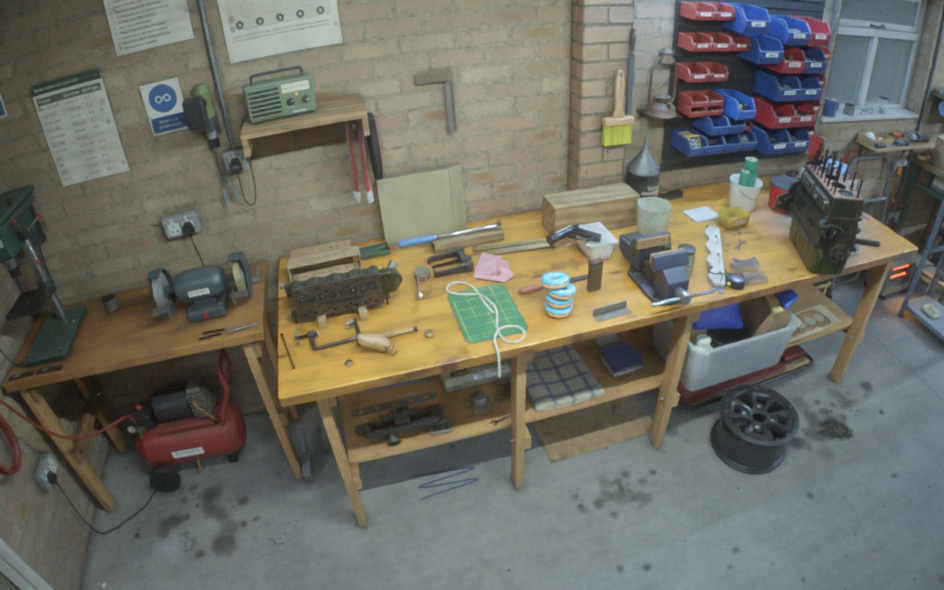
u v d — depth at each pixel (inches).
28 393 72.95
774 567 77.89
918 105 113.17
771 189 98.58
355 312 80.16
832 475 90.30
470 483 96.45
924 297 124.14
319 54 77.10
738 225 94.07
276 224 90.43
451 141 90.68
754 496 89.12
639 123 97.62
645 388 93.16
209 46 71.03
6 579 65.12
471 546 86.33
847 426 98.93
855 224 75.24
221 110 77.00
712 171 108.03
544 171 98.39
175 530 88.90
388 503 93.69
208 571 82.67
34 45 63.15
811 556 78.31
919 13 102.88
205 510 92.54
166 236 85.73
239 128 79.83
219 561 84.28
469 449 102.65
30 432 76.67
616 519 88.52
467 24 80.29
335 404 72.54
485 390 95.02
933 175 119.45
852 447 94.67
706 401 103.28
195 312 79.04
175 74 72.49
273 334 102.29
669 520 87.35
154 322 80.70
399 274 79.20
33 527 70.37
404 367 70.38
